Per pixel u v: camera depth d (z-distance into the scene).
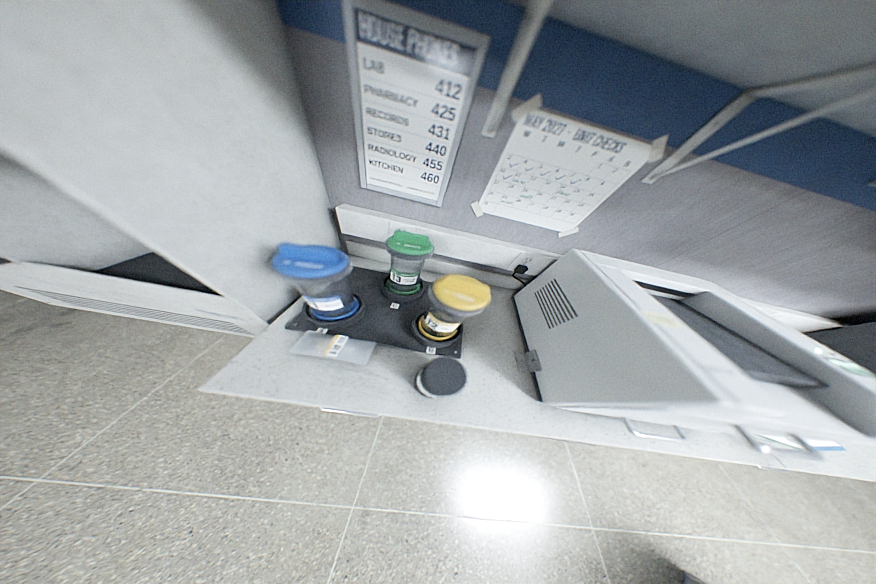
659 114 0.283
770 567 0.835
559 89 0.274
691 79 0.253
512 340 0.488
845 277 0.487
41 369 0.813
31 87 0.128
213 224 0.254
